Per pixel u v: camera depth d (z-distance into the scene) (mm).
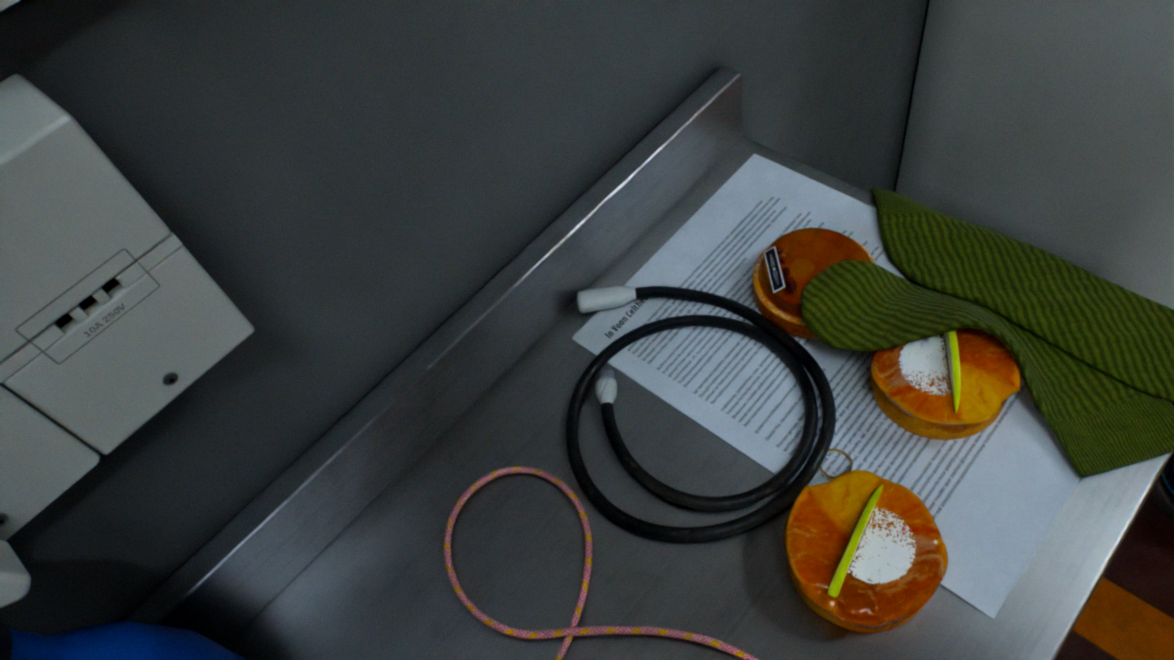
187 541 443
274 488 463
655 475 498
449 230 481
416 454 528
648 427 518
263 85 351
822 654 427
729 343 543
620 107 548
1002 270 538
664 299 572
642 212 594
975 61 869
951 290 530
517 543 487
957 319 475
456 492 512
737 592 452
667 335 554
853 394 509
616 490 497
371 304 462
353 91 386
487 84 448
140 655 336
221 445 429
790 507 474
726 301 553
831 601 416
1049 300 518
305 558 493
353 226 425
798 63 710
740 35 618
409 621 470
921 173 1028
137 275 304
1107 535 440
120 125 315
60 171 267
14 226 264
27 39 279
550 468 512
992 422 482
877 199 588
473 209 488
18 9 273
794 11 662
